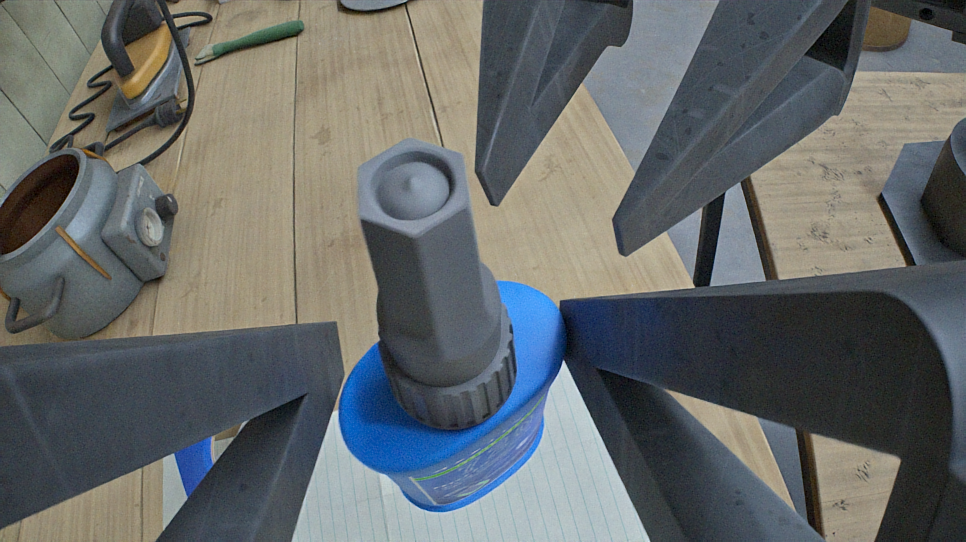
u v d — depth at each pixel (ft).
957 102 1.786
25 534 1.220
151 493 1.242
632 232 0.302
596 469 1.111
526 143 0.364
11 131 2.223
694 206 0.322
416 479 0.319
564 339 0.306
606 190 1.507
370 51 2.106
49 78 2.575
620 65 6.421
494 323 0.222
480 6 2.148
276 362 0.238
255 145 1.916
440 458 0.276
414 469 0.276
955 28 0.345
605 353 0.260
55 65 2.646
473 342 0.219
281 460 0.234
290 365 0.253
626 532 1.028
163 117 2.077
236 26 2.518
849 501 1.170
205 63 2.371
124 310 1.605
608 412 0.264
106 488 1.267
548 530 1.060
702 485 0.210
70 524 1.220
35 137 2.402
